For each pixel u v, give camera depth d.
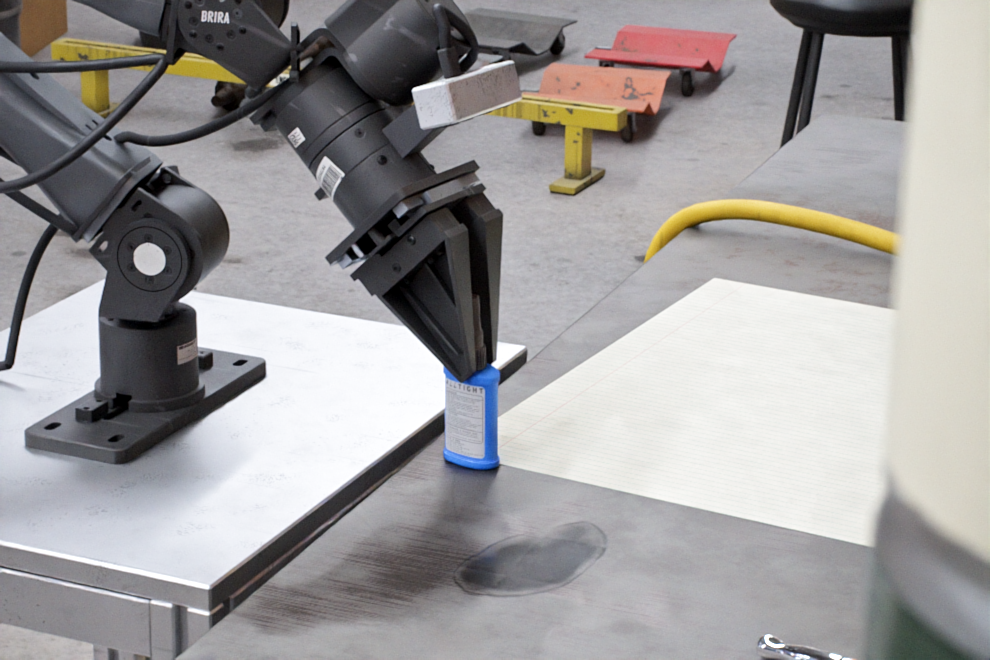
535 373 1.726
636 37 6.525
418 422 1.627
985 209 0.167
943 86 0.171
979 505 0.172
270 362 1.730
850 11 4.425
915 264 0.179
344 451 1.577
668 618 1.363
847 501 1.521
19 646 3.314
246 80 1.520
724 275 1.943
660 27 7.046
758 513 1.501
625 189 5.461
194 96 6.186
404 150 1.521
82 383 1.684
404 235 1.521
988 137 0.166
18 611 1.449
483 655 1.316
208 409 1.639
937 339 0.175
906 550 0.184
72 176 1.567
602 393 1.690
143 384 1.604
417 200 1.501
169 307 1.604
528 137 5.868
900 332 0.183
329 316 1.825
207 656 0.431
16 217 5.178
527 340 4.508
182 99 6.155
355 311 4.645
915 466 0.180
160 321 1.599
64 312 1.823
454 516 1.489
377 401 1.662
